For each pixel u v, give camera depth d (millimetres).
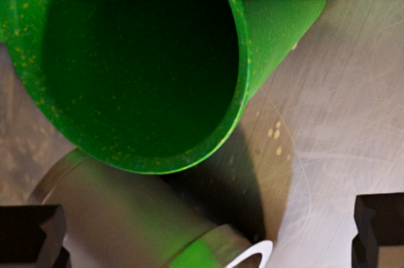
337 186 313
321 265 332
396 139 293
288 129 313
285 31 221
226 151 331
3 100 379
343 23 284
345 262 326
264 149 322
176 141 217
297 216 328
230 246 300
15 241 96
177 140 218
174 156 208
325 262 331
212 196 345
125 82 241
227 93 243
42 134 377
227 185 338
